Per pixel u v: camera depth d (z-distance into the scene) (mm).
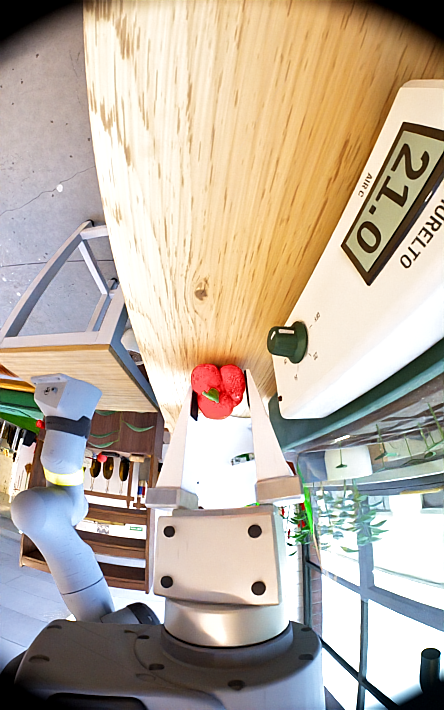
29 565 732
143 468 1453
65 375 479
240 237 84
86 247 768
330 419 117
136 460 1275
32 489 319
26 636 578
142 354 161
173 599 64
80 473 444
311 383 89
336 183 61
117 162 55
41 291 546
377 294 52
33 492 310
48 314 1267
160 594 67
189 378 197
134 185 63
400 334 51
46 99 328
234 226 80
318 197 67
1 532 2173
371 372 71
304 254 90
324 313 81
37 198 634
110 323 427
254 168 60
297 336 95
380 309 52
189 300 116
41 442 1191
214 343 151
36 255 875
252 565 69
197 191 67
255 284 107
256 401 142
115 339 421
